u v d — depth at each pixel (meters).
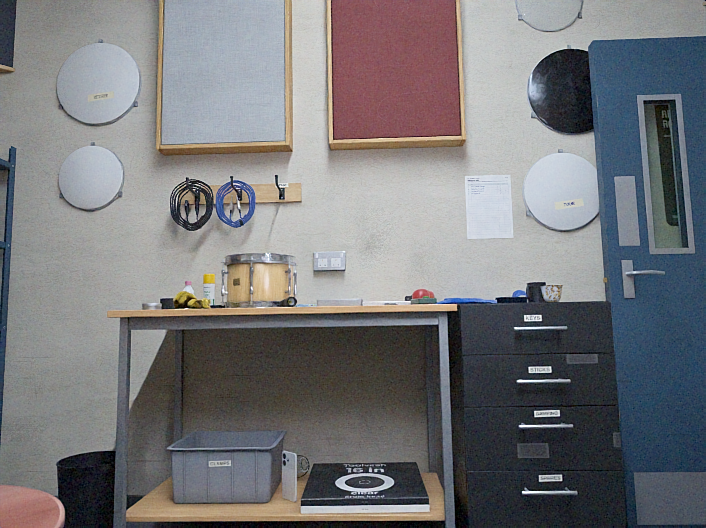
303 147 2.464
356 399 2.328
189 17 2.458
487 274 2.365
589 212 2.355
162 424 2.350
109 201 2.456
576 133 2.410
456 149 2.433
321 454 2.308
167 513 1.788
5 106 2.546
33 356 2.407
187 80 2.424
